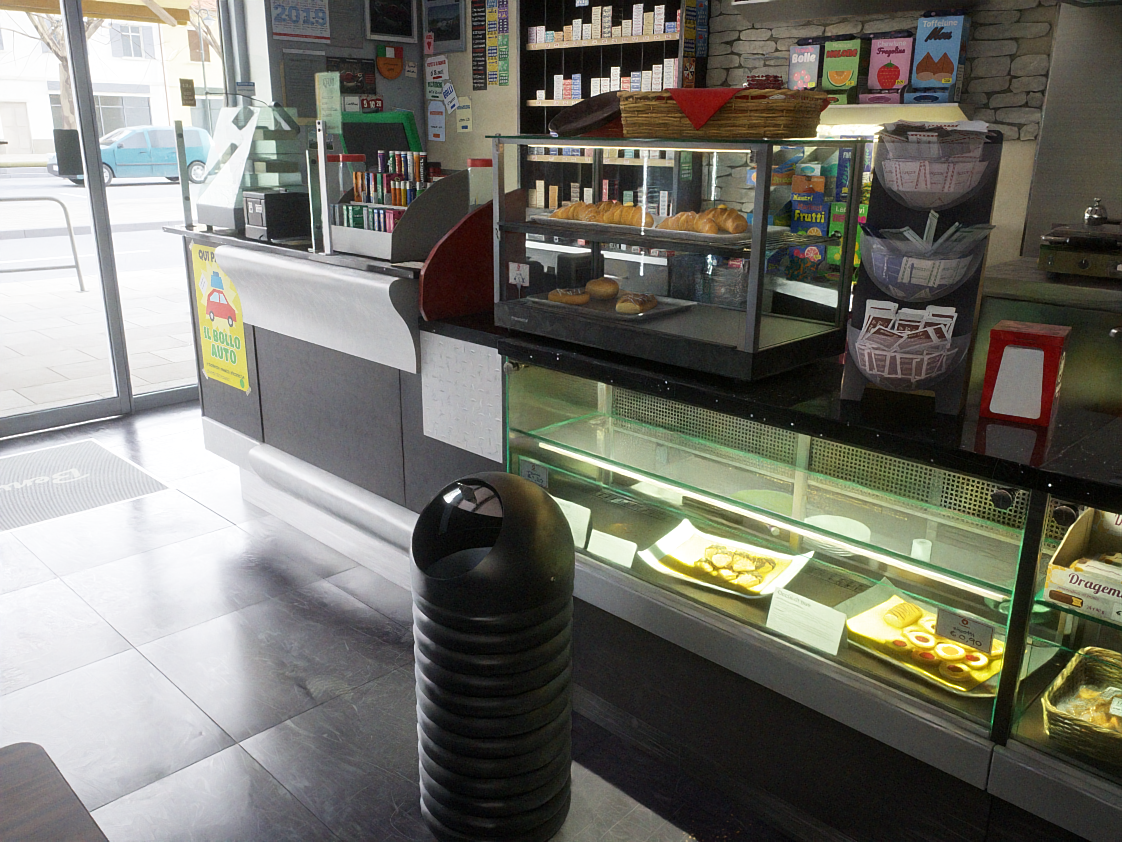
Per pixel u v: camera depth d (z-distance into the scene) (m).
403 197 2.566
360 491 2.818
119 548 3.237
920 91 3.232
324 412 2.911
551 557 1.728
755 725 1.906
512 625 1.714
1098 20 2.929
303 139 4.831
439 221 2.555
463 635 1.725
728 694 1.941
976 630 1.530
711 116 1.758
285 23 4.629
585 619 2.211
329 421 2.900
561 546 1.755
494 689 1.746
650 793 2.067
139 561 3.142
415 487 2.638
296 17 4.662
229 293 3.187
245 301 3.033
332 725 2.291
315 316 2.739
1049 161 3.106
